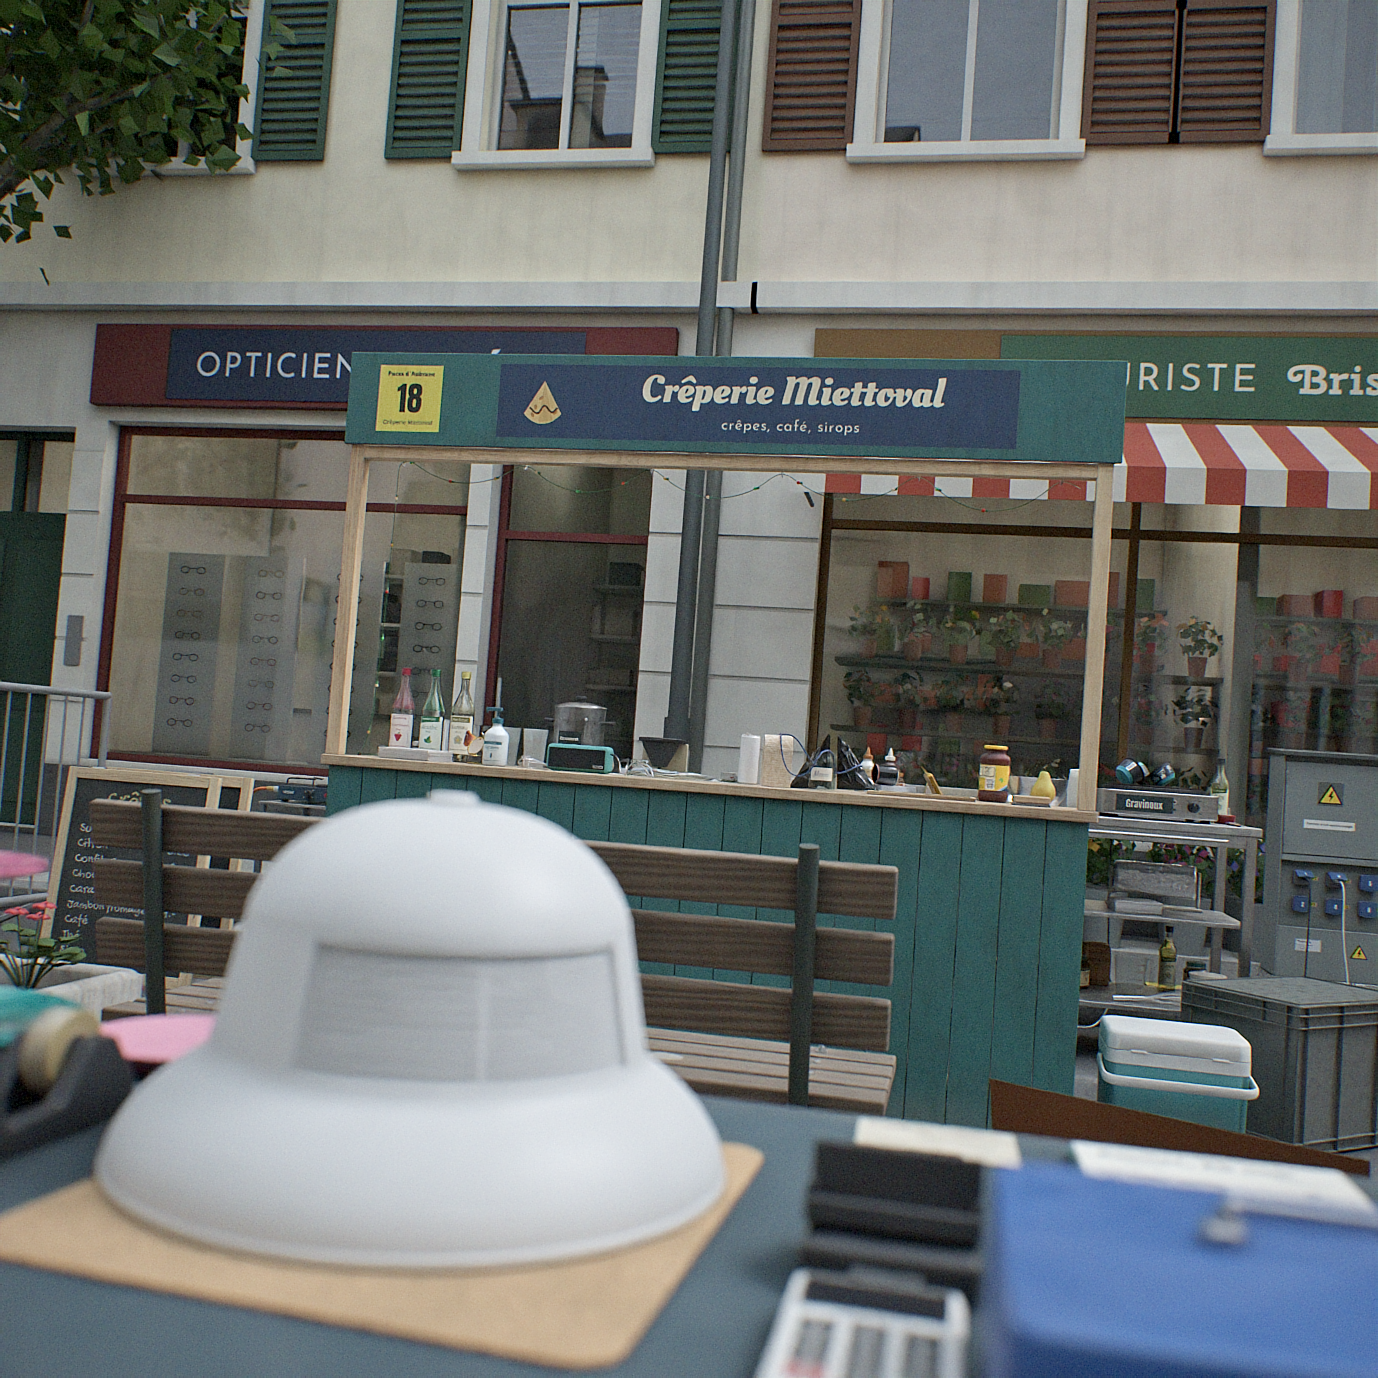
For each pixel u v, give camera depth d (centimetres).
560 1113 69.2
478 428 403.7
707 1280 64.5
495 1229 63.3
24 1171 72.9
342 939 69.3
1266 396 803.1
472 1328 56.7
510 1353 54.8
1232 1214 48.6
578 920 73.3
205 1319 56.3
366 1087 67.2
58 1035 80.5
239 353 938.0
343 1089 67.2
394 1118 66.1
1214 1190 53.7
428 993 68.6
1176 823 483.5
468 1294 60.2
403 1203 62.9
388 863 71.3
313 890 71.3
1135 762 511.0
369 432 410.6
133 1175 67.3
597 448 396.0
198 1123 67.5
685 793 386.4
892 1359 52.4
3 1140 73.7
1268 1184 83.6
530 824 77.9
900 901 372.7
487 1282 61.6
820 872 219.7
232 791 450.6
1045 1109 235.4
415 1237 62.3
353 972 69.0
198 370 943.5
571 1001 72.2
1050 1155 90.5
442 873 70.9
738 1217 73.7
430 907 69.6
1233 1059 359.7
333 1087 67.3
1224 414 807.2
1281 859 579.0
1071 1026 361.9
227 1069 70.7
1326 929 576.1
